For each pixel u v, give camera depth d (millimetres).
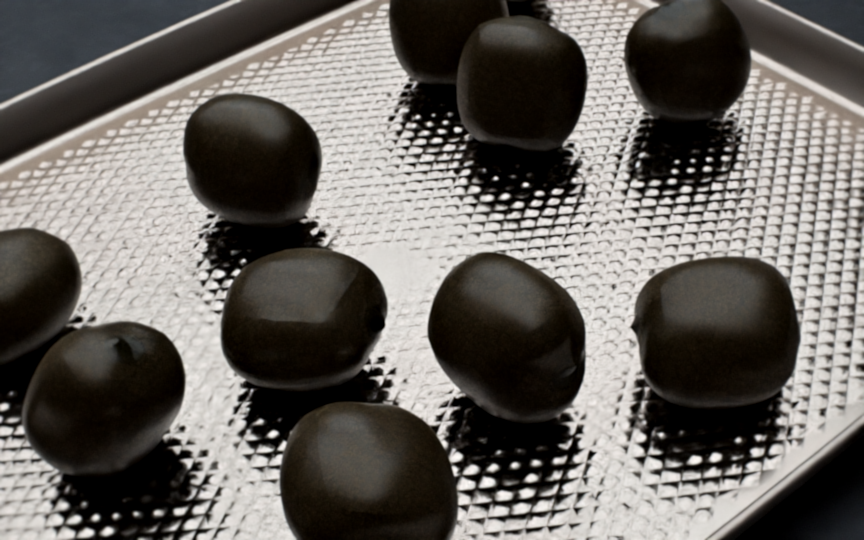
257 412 448
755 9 585
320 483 374
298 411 447
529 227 511
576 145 547
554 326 407
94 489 425
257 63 605
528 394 414
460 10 554
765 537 399
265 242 512
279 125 489
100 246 516
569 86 521
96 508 420
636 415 438
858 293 474
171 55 592
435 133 558
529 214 516
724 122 554
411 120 566
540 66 516
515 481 420
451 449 432
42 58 625
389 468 375
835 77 562
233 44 608
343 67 599
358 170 542
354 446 378
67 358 399
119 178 548
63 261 463
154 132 571
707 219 508
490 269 419
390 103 576
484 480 421
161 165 553
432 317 428
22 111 559
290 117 493
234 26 607
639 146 544
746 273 423
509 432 435
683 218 509
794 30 573
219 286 495
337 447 378
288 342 426
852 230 499
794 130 548
